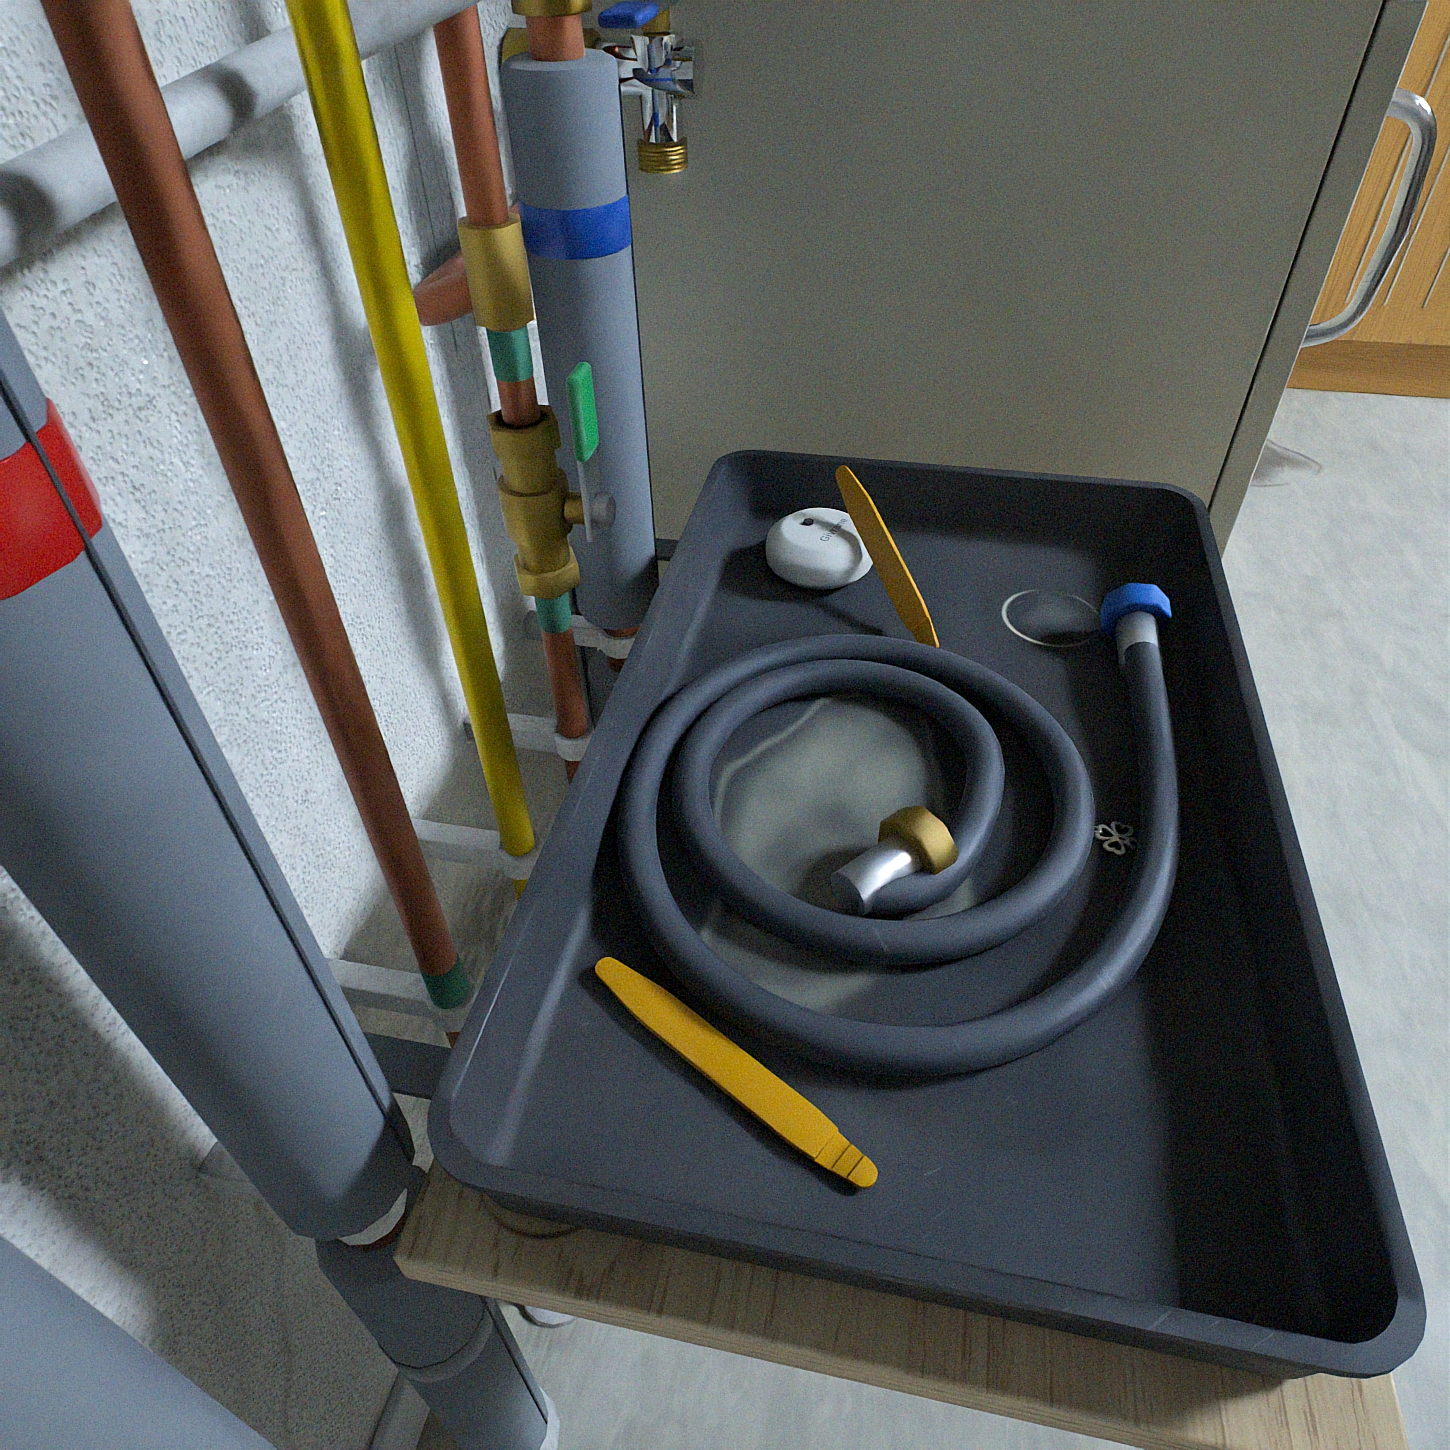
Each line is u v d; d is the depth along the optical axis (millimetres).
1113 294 558
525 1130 338
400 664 457
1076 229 541
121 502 286
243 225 321
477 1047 320
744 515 623
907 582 528
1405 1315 258
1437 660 1073
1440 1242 644
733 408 650
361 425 402
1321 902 843
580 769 410
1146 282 551
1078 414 607
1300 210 514
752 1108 337
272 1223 410
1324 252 525
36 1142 284
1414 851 881
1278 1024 349
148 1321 341
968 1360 288
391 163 399
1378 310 1453
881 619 545
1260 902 380
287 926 246
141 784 195
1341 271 1430
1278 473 1373
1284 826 380
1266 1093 341
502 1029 337
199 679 327
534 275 443
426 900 361
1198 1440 274
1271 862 378
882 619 545
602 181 413
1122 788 449
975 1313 297
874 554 544
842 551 548
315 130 350
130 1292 331
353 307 386
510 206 511
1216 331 560
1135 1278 301
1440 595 1159
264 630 357
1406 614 1134
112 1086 311
